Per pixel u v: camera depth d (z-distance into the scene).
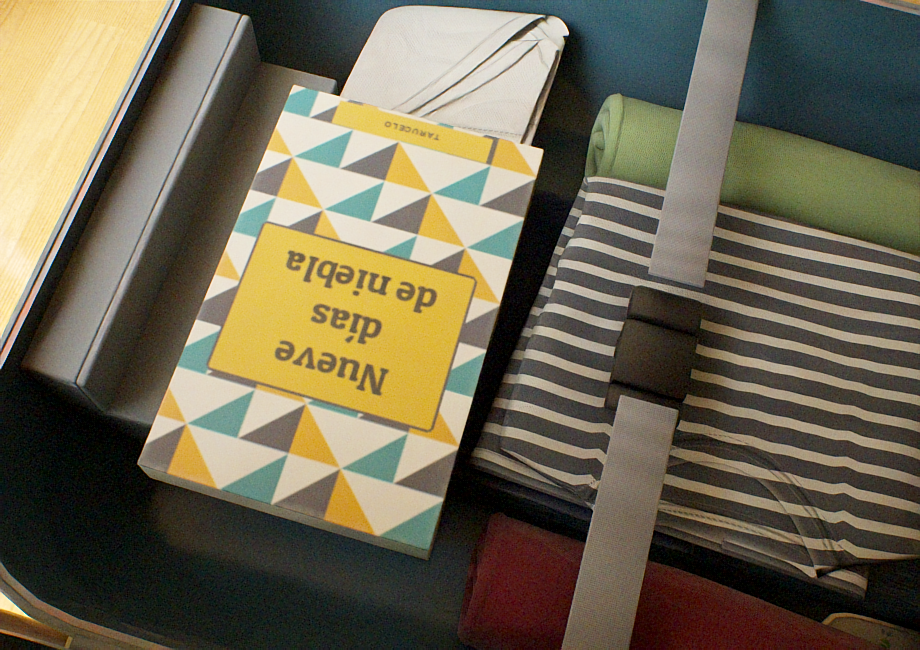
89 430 0.477
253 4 0.556
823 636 0.420
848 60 0.535
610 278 0.480
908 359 0.464
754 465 0.451
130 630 0.399
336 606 0.474
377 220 0.477
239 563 0.483
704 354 0.470
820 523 0.440
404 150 0.492
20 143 1.186
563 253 0.484
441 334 0.455
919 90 0.537
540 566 0.431
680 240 0.456
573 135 0.583
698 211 0.463
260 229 0.473
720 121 0.484
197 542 0.486
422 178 0.486
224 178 0.508
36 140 1.188
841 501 0.442
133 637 0.375
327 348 0.451
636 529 0.405
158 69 0.487
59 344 0.433
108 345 0.440
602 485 0.412
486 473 0.465
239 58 0.504
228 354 0.448
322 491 0.426
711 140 0.479
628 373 0.443
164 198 0.462
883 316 0.474
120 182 0.465
